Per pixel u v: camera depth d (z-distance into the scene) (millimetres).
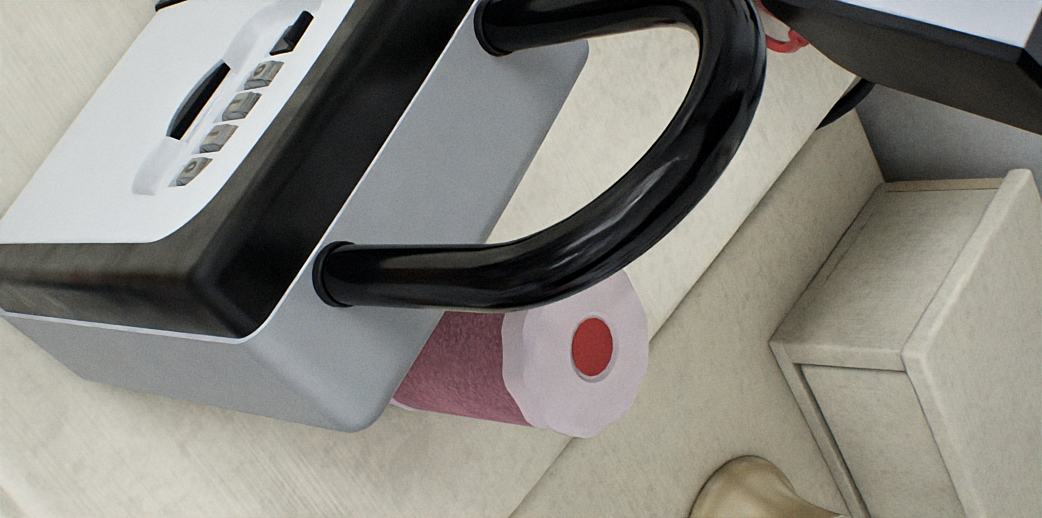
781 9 143
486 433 362
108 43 287
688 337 540
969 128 615
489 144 216
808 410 589
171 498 298
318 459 325
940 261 558
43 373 277
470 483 358
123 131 248
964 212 579
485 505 362
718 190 428
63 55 279
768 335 577
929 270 557
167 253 194
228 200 192
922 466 565
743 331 565
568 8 198
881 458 580
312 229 194
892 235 593
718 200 428
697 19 172
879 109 643
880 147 659
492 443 363
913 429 552
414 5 206
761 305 573
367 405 201
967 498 545
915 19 125
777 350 574
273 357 192
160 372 234
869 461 587
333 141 196
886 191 626
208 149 222
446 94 210
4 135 271
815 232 600
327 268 191
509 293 163
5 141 271
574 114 384
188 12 272
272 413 217
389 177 202
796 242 590
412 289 176
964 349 529
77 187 245
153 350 222
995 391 549
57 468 279
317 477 325
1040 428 579
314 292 194
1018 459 565
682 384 538
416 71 206
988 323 543
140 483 293
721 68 160
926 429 547
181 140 233
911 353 510
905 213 602
